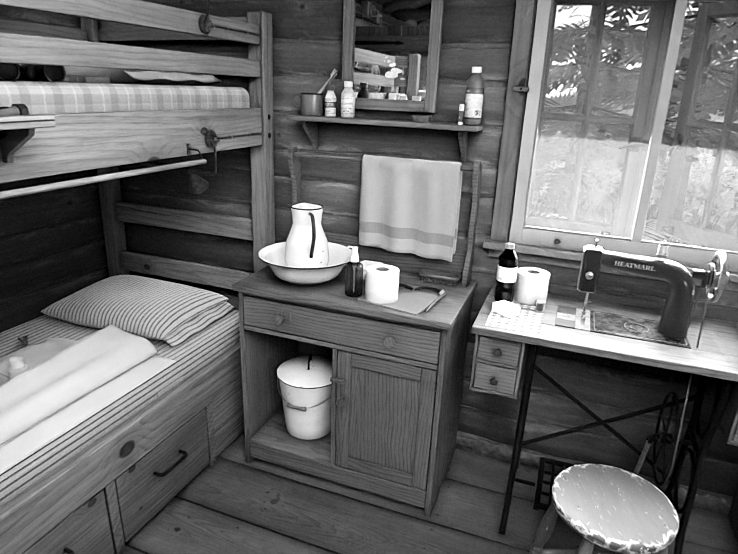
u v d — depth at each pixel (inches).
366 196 78.36
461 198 78.26
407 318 66.07
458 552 69.39
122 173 54.99
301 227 73.44
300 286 74.53
